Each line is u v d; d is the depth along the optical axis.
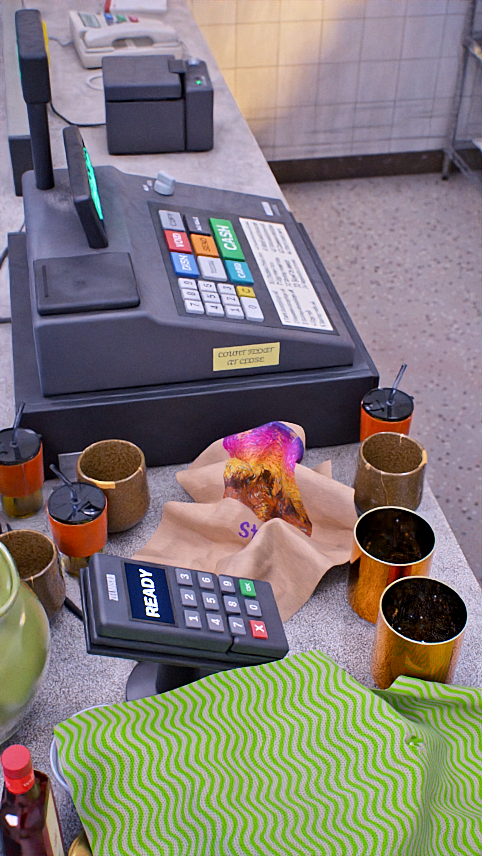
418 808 0.785
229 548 1.090
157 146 1.837
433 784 0.835
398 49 3.636
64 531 1.002
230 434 1.178
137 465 1.105
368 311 3.207
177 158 1.841
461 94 3.727
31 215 1.234
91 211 1.144
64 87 2.090
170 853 0.780
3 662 0.794
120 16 2.289
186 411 1.143
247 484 1.095
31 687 0.823
